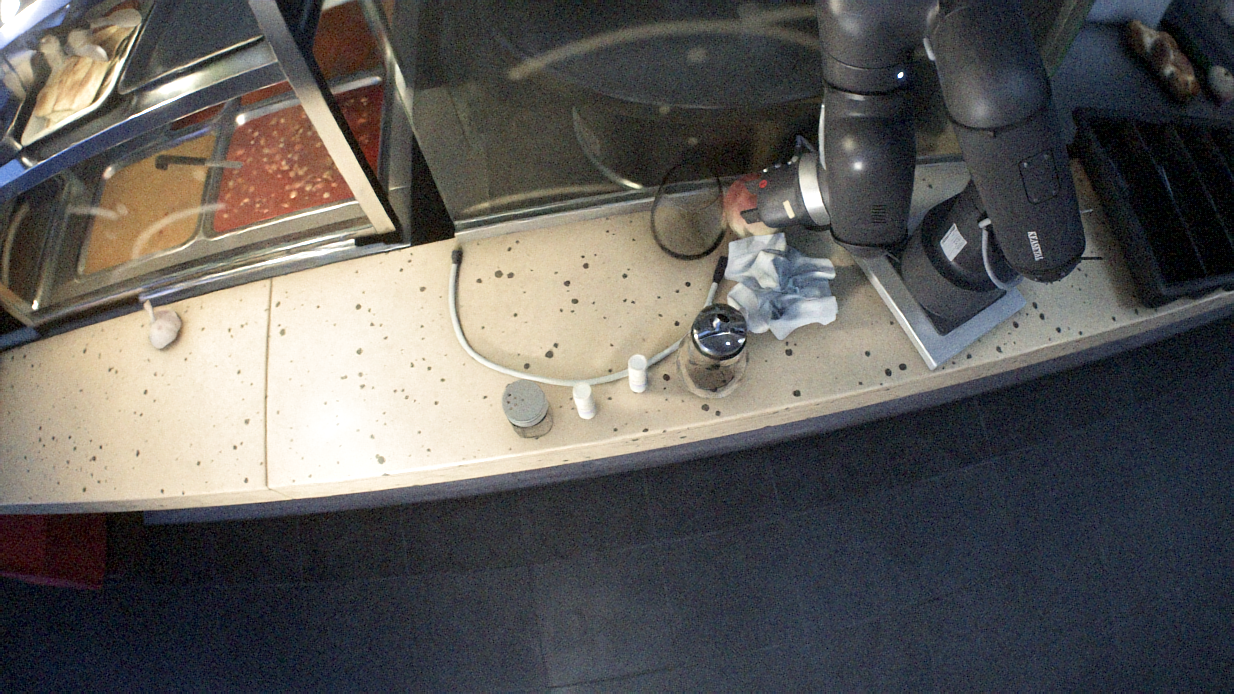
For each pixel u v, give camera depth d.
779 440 1.555
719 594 1.433
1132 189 0.829
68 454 0.703
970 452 1.548
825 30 0.460
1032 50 0.356
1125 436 1.538
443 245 0.824
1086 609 1.349
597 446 0.733
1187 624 1.280
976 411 1.591
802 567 1.452
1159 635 1.283
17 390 0.743
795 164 0.680
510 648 1.385
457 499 1.530
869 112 0.507
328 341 0.773
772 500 1.520
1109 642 1.300
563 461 0.770
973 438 1.562
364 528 1.497
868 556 1.455
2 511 0.700
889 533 1.476
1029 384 1.616
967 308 0.724
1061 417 1.573
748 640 1.386
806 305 0.747
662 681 1.352
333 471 0.706
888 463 1.546
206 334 0.779
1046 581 1.394
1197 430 1.527
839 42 0.456
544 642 1.392
